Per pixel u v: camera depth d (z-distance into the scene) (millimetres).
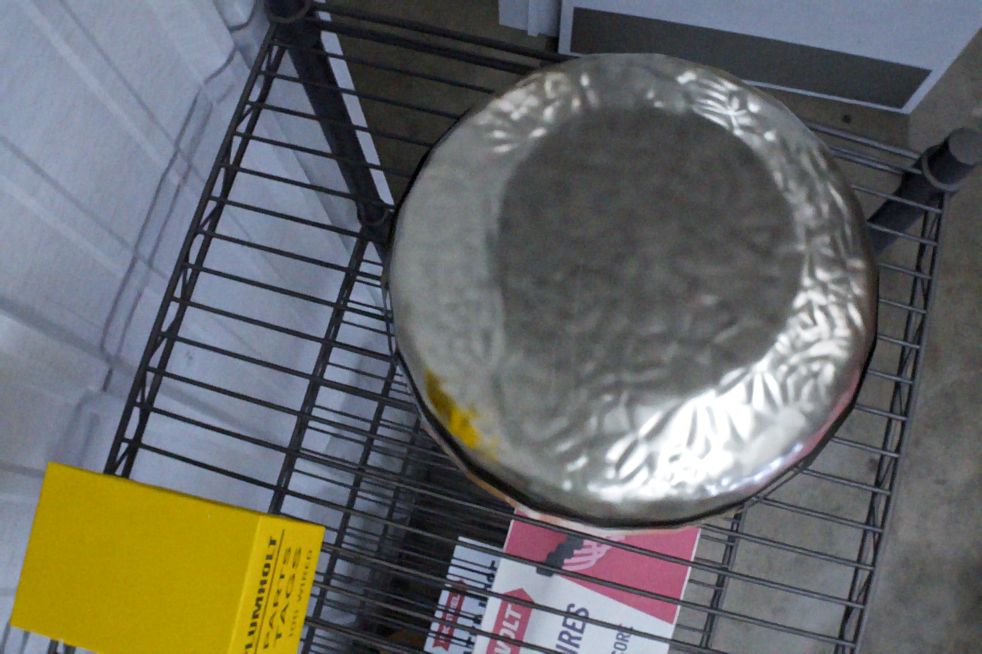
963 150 543
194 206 699
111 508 407
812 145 470
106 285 598
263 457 977
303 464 1151
